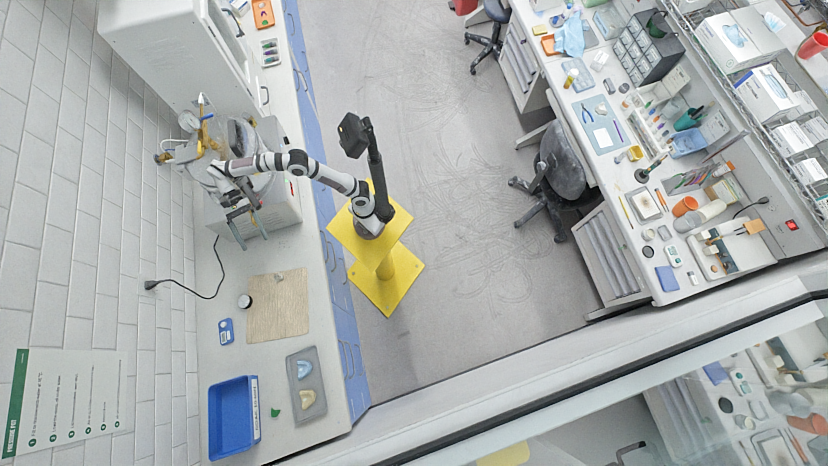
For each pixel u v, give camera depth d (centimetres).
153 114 137.6
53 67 95.8
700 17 189.3
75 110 99.8
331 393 124.6
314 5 322.8
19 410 68.6
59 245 85.3
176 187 141.7
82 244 91.8
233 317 134.1
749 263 136.2
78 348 84.0
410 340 219.0
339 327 154.4
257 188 124.4
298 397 124.0
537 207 235.5
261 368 127.7
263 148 124.7
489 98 284.1
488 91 286.6
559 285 230.4
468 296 228.3
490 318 223.3
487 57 299.3
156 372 107.3
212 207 125.6
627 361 100.4
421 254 238.5
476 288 230.1
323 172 107.2
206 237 145.6
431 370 212.8
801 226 135.5
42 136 87.6
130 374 97.4
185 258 136.4
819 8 146.3
